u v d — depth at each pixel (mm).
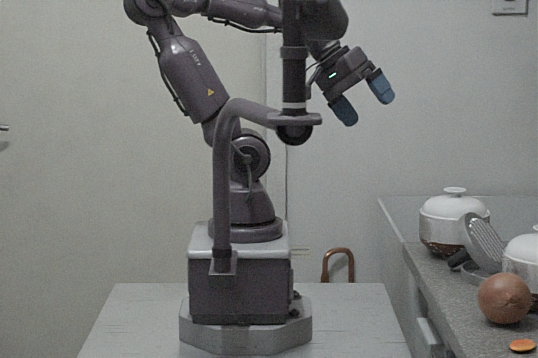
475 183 2399
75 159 2491
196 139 2480
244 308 1535
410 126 2372
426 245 1679
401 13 2319
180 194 2508
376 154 2385
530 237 1410
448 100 2359
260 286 1528
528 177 2395
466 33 2328
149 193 2508
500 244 1591
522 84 2351
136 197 2510
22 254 2540
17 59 2442
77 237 2531
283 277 1524
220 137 1348
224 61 2442
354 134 2376
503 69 2344
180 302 1799
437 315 1446
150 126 2474
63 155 2489
